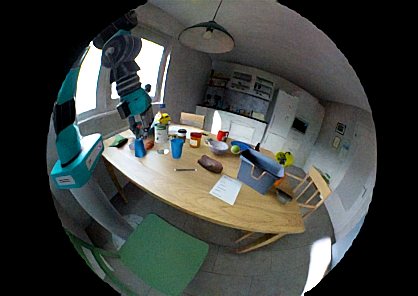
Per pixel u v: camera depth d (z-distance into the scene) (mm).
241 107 2658
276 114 2045
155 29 409
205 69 2166
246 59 1756
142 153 481
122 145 527
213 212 318
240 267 511
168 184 383
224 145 703
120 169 364
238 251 623
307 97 1586
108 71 362
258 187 422
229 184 454
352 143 579
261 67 1929
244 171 448
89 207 171
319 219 866
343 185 742
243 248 579
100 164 541
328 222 725
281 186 494
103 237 340
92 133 454
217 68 2404
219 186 432
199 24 197
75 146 117
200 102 2751
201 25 195
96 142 241
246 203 371
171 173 440
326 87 878
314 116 1719
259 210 345
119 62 67
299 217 304
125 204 800
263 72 2109
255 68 2119
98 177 524
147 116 194
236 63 2190
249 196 407
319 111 1582
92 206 189
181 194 357
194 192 379
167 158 530
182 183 406
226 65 2295
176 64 1169
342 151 927
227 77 2483
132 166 407
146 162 460
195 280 372
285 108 1901
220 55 1862
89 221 333
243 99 2676
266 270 435
